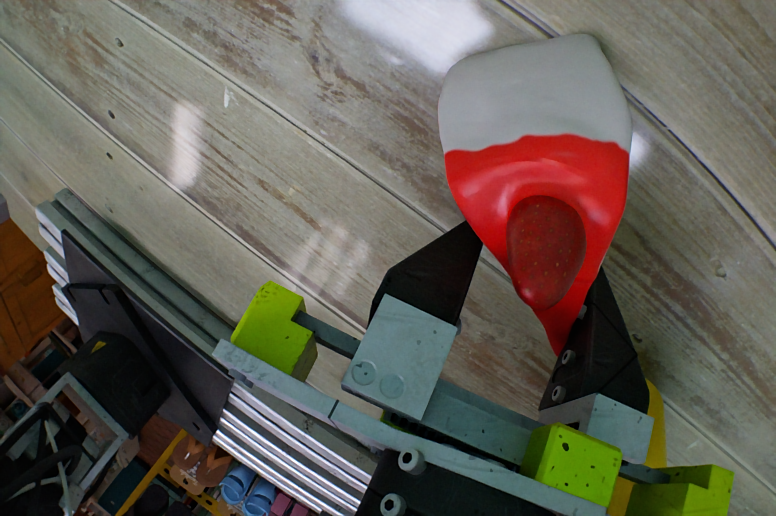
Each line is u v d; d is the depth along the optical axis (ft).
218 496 4.064
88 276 1.093
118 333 1.146
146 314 1.047
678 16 0.422
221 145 0.822
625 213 0.595
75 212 1.140
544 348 0.799
